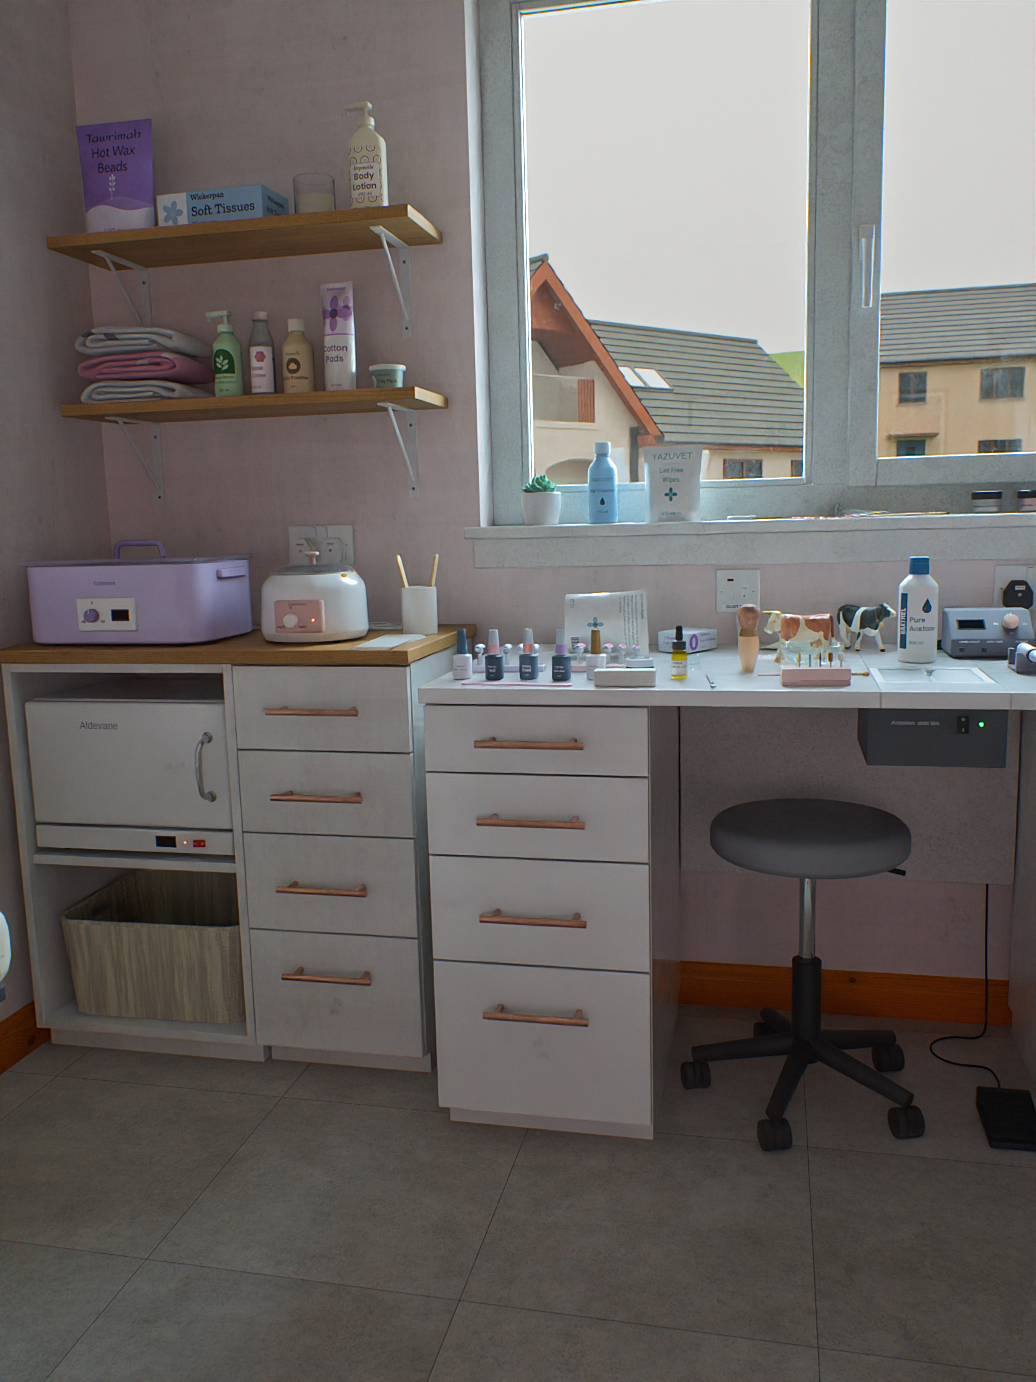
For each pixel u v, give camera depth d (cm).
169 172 236.0
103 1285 154.2
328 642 207.8
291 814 203.1
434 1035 211.5
